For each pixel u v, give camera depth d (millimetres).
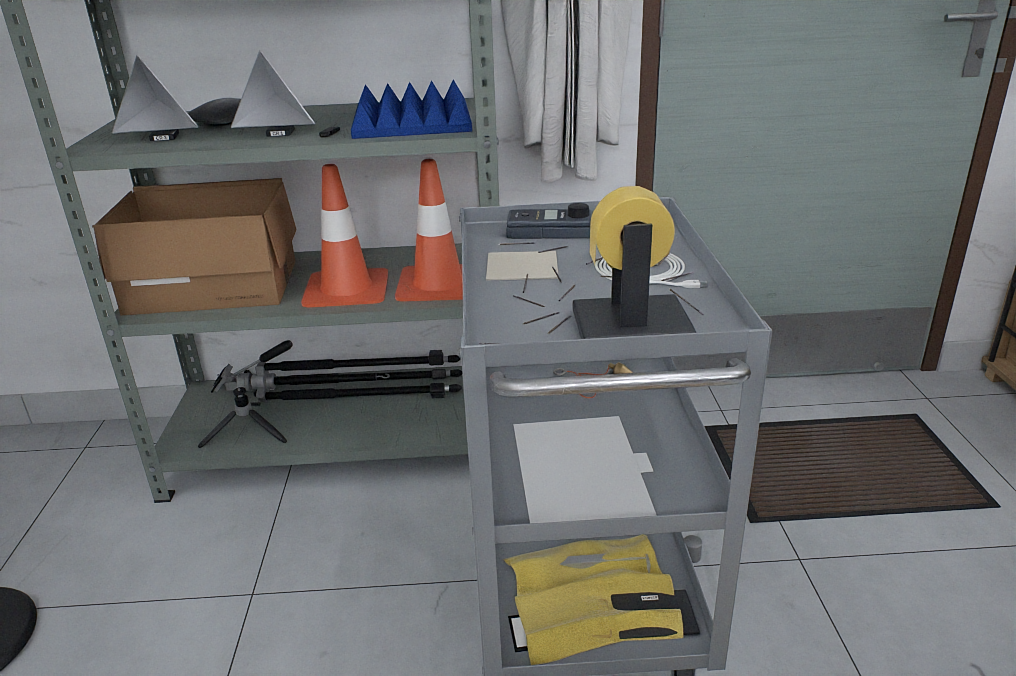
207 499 2030
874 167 2138
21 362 2281
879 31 1973
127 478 2119
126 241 1746
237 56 1923
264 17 1886
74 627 1676
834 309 2336
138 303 1825
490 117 1612
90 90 1943
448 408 2141
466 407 1061
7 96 1940
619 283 1115
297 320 1808
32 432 2328
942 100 2062
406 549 1845
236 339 2281
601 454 1353
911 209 2200
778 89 2028
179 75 1937
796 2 1932
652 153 2084
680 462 1330
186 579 1786
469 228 1483
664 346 1036
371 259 2079
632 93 2012
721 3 1924
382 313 1810
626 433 1409
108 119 1977
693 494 1258
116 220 1843
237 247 1771
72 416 2360
